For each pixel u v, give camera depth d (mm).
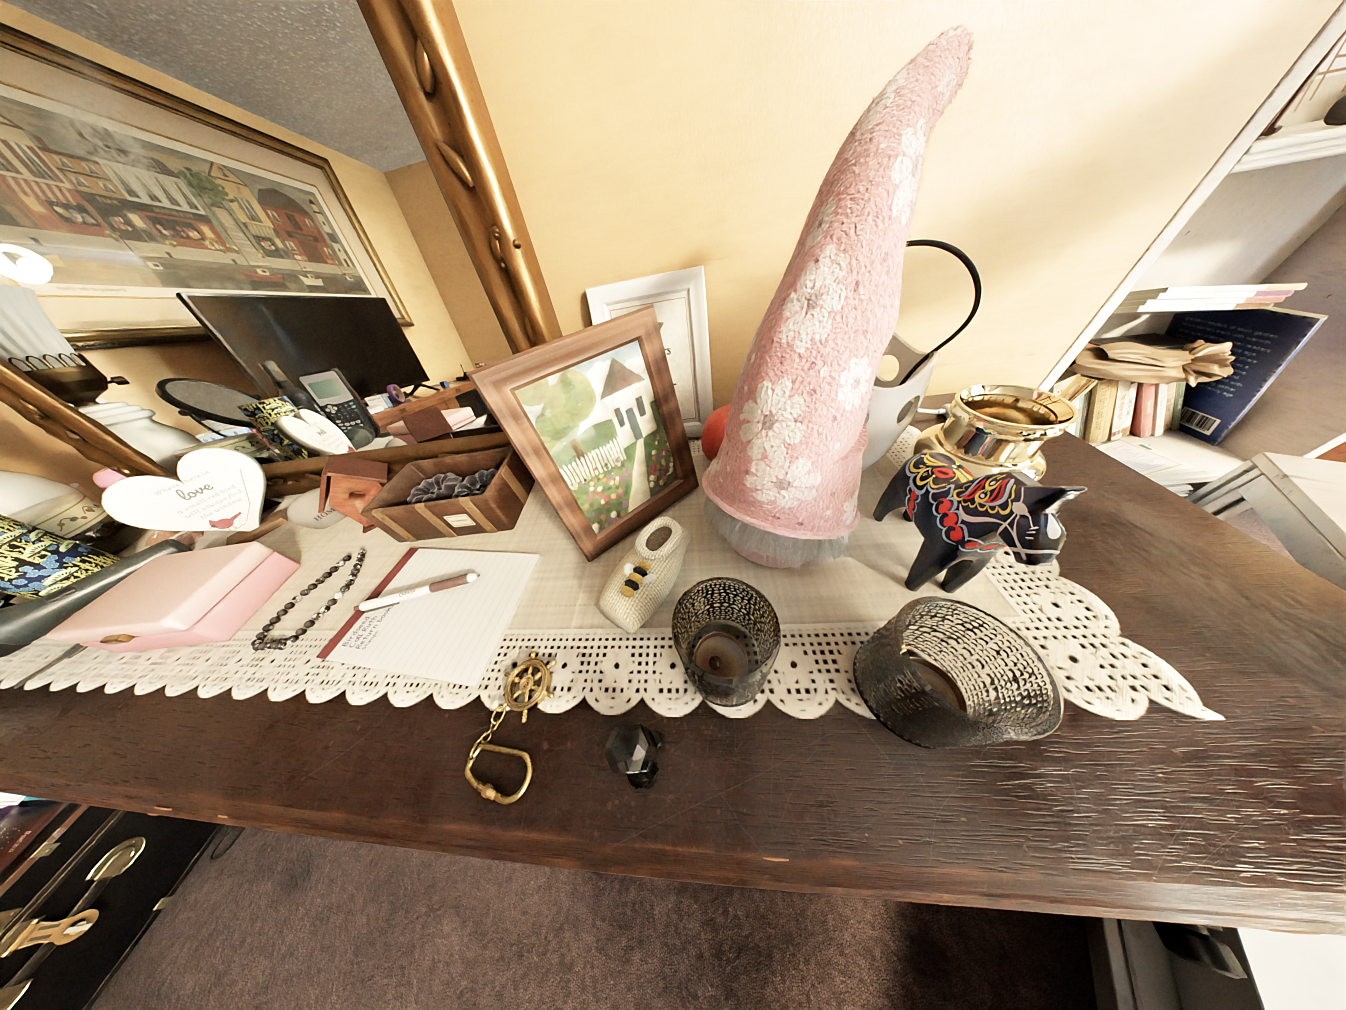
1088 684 174
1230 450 563
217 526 411
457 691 232
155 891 678
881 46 230
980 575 231
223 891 694
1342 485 389
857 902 550
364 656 261
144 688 278
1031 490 146
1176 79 233
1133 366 484
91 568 403
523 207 310
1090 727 162
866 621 221
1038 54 229
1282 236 471
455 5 224
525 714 209
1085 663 181
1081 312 357
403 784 195
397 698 235
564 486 257
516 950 572
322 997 565
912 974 489
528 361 204
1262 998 322
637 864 159
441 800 186
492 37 234
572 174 291
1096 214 294
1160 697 165
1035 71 235
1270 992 324
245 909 667
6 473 457
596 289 349
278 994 574
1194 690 165
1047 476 288
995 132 259
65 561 386
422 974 568
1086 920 444
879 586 238
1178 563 213
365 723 227
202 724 246
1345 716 148
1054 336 378
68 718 269
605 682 221
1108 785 147
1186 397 588
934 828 147
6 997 521
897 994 479
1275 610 184
